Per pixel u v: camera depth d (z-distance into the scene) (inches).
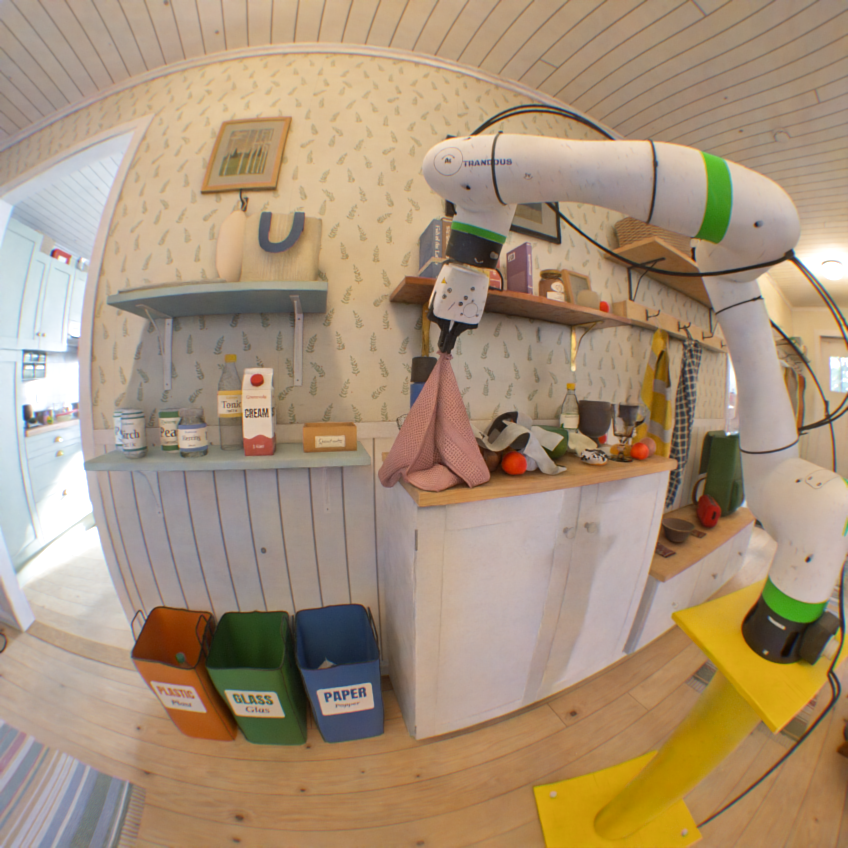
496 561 27.66
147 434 28.96
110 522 28.11
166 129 22.21
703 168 8.03
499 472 29.22
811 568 7.35
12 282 25.47
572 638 33.44
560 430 37.00
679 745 11.20
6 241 18.19
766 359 13.17
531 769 24.67
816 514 7.73
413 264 36.19
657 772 11.47
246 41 19.34
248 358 32.06
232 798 16.10
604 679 37.79
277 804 17.54
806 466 10.15
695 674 32.32
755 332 13.34
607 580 33.59
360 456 28.93
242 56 21.83
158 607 29.64
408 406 38.37
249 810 15.27
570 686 37.82
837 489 6.79
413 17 20.98
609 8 11.76
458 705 29.53
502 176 13.33
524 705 33.02
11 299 26.86
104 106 14.64
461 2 17.39
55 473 52.02
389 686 39.89
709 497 51.50
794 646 6.86
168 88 19.39
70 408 75.64
